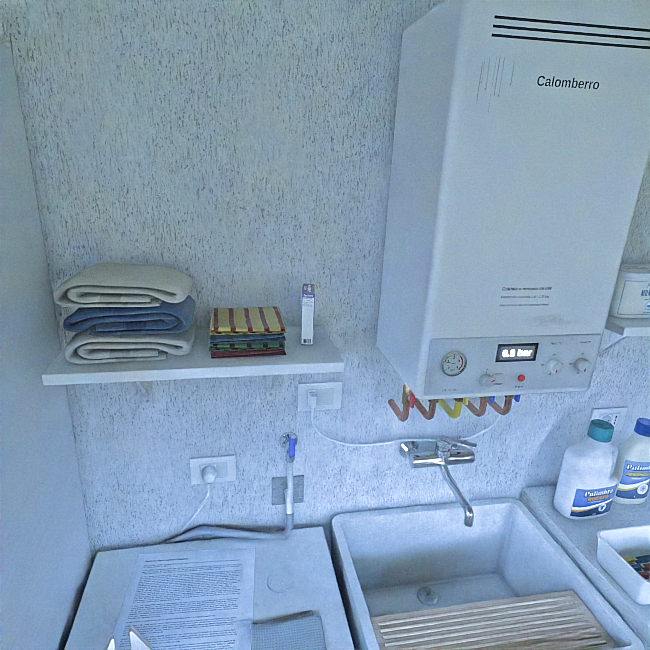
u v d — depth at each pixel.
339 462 1.331
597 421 1.319
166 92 0.953
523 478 1.481
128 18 0.902
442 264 0.864
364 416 1.296
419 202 0.916
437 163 0.834
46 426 0.982
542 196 0.857
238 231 1.068
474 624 1.104
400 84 1.002
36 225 0.958
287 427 1.262
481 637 1.074
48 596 0.981
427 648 1.047
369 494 1.389
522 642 1.071
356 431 1.307
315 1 0.950
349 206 1.097
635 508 1.411
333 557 1.340
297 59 0.977
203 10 0.920
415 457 1.279
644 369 1.425
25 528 0.879
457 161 0.806
